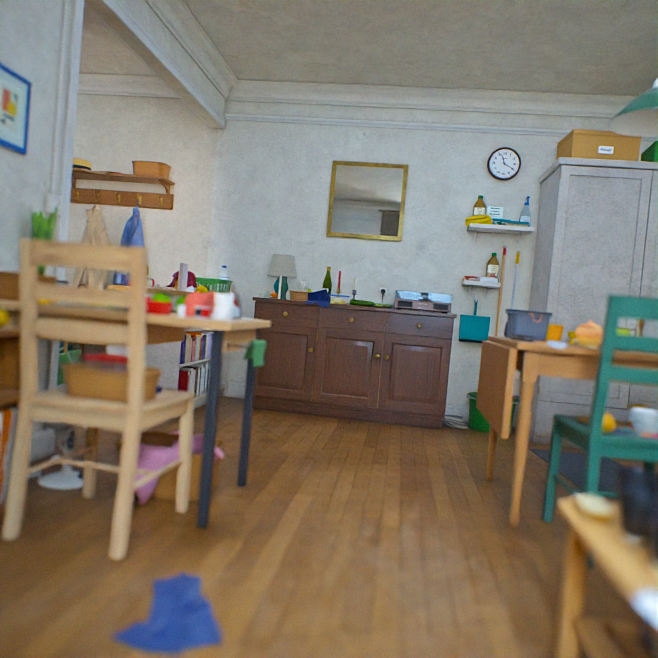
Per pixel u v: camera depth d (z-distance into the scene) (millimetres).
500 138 4632
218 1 3540
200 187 4941
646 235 3957
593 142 4063
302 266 4852
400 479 2906
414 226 4732
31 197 2514
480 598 1725
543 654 1458
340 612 1574
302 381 4410
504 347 2423
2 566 1663
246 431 2566
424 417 4338
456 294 4705
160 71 3762
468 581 1831
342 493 2603
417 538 2150
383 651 1410
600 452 2052
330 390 4383
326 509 2377
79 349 4696
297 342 4401
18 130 2373
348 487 2699
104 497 2289
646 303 1969
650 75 4025
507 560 2021
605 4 3206
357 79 4540
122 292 1760
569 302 4036
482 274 4676
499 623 1590
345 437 3761
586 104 4501
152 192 4993
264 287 4896
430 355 4283
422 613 1607
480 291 4682
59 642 1333
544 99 4513
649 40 3552
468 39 3740
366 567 1867
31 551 1773
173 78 3863
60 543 1846
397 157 4734
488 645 1476
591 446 2043
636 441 2030
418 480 2916
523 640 1514
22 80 2362
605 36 3551
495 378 2573
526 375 2326
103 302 1764
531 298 4561
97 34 4146
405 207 4737
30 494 2251
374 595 1686
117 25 3164
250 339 2460
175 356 3843
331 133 4794
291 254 4861
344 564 1876
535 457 3667
